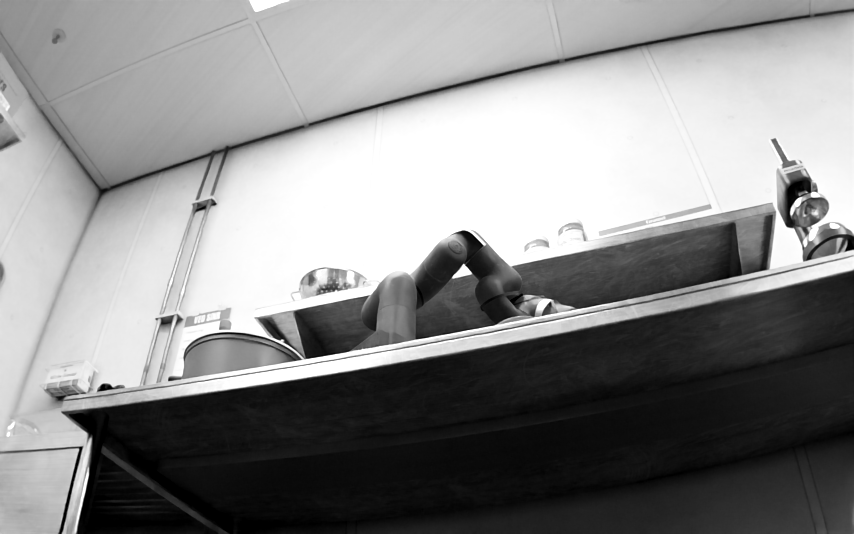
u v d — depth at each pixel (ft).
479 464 4.674
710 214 5.887
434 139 9.053
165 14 8.634
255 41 9.070
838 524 4.442
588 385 4.068
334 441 4.582
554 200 7.665
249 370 3.950
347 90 9.763
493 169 8.311
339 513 5.655
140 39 8.902
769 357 3.915
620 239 5.725
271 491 5.077
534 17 8.883
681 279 6.223
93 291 9.240
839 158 6.784
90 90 9.494
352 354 3.805
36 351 8.778
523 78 9.407
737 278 3.363
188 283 8.649
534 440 4.408
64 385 7.727
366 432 4.481
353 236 8.261
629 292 6.355
